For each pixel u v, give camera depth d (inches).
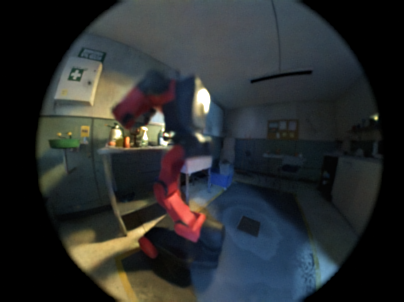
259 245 23.11
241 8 14.39
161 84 12.97
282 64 38.74
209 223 21.58
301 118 73.49
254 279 12.25
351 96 24.81
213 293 9.73
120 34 17.83
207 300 7.92
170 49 35.98
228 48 36.23
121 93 32.15
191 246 19.44
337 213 23.44
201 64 49.40
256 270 14.74
